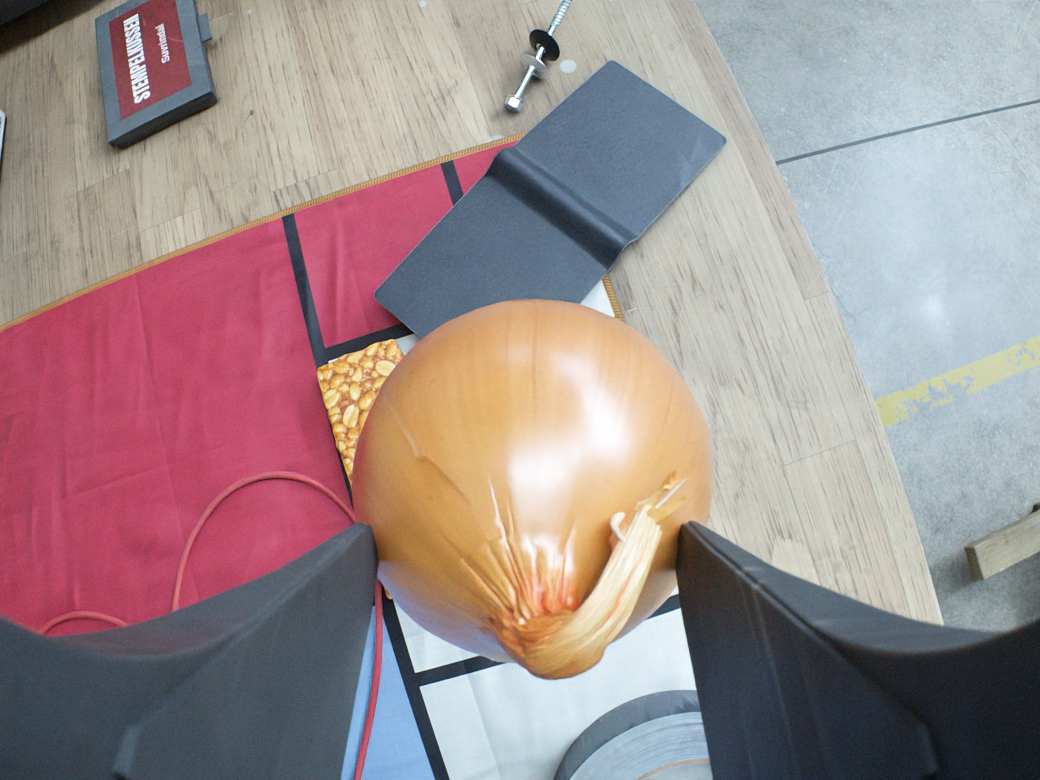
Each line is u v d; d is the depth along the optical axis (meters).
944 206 1.294
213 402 0.383
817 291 0.376
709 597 0.120
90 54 0.441
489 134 0.405
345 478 0.371
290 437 0.377
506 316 0.153
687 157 0.387
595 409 0.137
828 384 0.366
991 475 1.187
